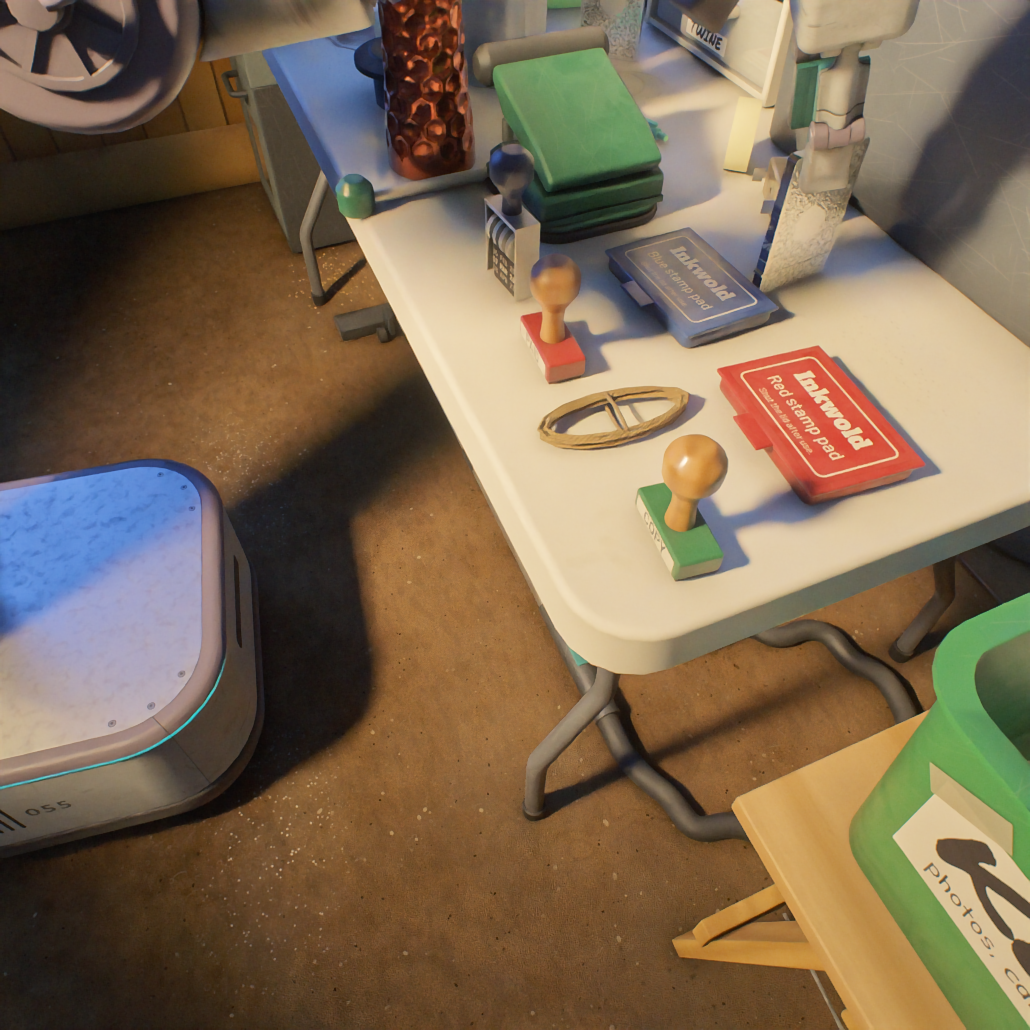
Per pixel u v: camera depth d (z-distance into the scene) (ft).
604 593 1.296
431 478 4.660
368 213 2.001
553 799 3.475
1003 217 1.655
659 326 1.741
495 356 1.671
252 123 6.266
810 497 1.396
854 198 2.036
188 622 3.042
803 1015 2.974
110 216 6.438
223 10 0.930
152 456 4.753
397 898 3.217
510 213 1.662
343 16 0.966
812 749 3.631
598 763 3.580
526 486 1.441
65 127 0.969
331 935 3.130
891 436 1.462
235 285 5.853
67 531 3.315
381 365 5.297
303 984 3.023
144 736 2.762
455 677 3.844
